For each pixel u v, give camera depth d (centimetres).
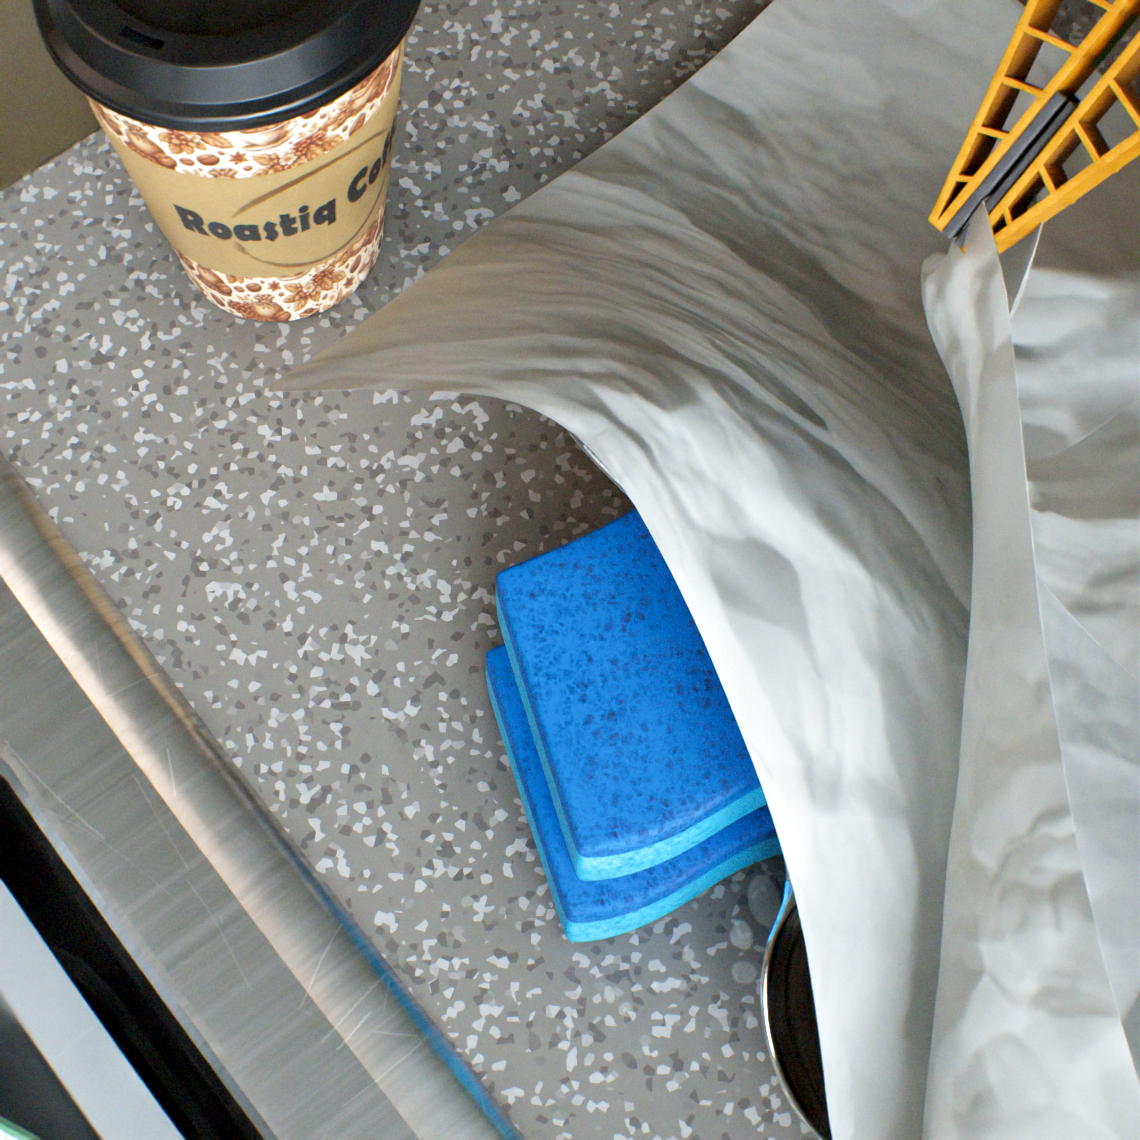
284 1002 44.0
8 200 52.5
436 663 47.4
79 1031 46.3
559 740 41.1
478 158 53.1
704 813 40.7
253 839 45.3
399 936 44.8
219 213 45.0
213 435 49.7
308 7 40.5
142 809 45.7
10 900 47.6
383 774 46.3
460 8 55.1
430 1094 43.0
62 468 49.4
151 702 46.5
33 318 51.1
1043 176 34.3
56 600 47.5
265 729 46.7
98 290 51.4
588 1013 44.2
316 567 48.4
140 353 50.7
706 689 41.5
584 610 42.2
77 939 59.5
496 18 54.9
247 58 40.0
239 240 46.3
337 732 46.7
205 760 46.0
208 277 49.2
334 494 49.1
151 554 48.5
